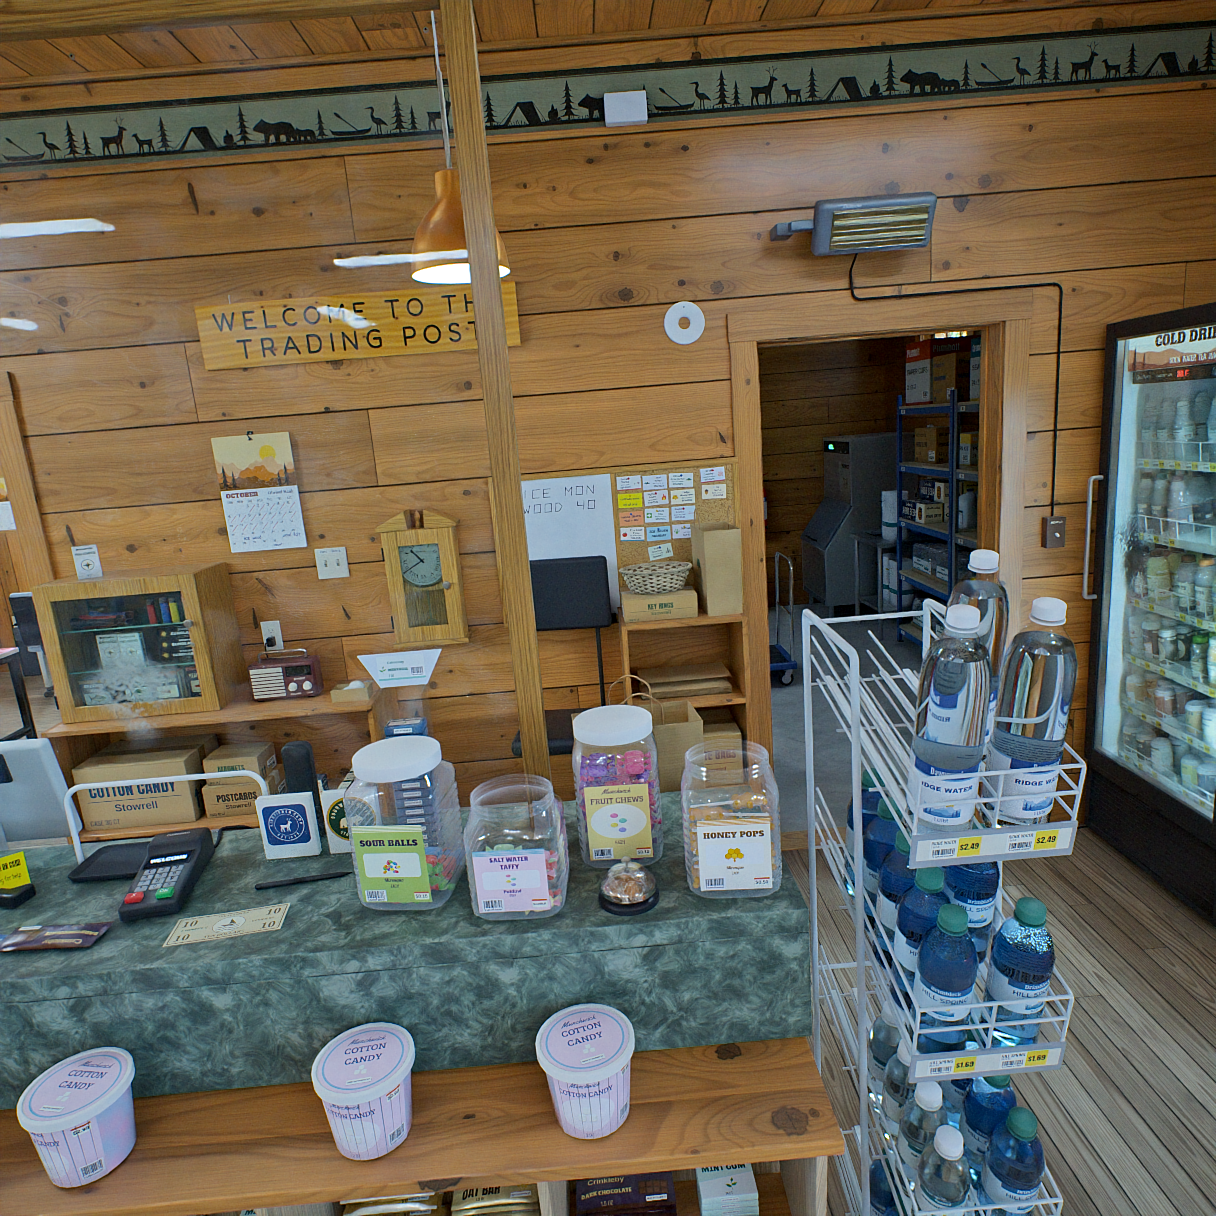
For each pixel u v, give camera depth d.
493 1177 0.979
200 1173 1.010
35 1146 0.995
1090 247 2.920
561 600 2.994
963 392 5.067
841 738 4.511
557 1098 1.005
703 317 2.919
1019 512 3.104
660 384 2.978
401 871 1.143
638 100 2.732
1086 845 3.260
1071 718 3.315
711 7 2.603
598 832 1.213
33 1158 1.053
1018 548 3.135
